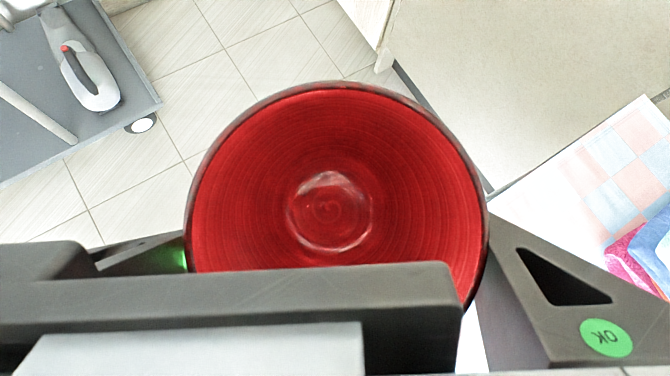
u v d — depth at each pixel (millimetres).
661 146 398
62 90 1034
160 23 1297
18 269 54
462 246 96
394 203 154
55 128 909
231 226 116
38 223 1073
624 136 398
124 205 1109
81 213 1093
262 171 135
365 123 117
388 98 85
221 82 1253
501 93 853
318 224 164
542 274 84
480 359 320
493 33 786
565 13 635
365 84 84
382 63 1262
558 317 68
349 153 157
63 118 1012
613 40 591
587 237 361
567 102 718
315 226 164
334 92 86
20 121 999
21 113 1005
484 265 87
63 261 56
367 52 1338
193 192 84
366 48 1342
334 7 1381
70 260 57
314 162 162
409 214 140
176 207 1121
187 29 1300
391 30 1101
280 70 1285
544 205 367
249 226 134
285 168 154
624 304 69
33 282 51
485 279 92
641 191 381
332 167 163
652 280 330
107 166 1138
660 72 558
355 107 100
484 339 95
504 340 81
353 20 1261
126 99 1043
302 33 1337
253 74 1272
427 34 970
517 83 799
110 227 1087
